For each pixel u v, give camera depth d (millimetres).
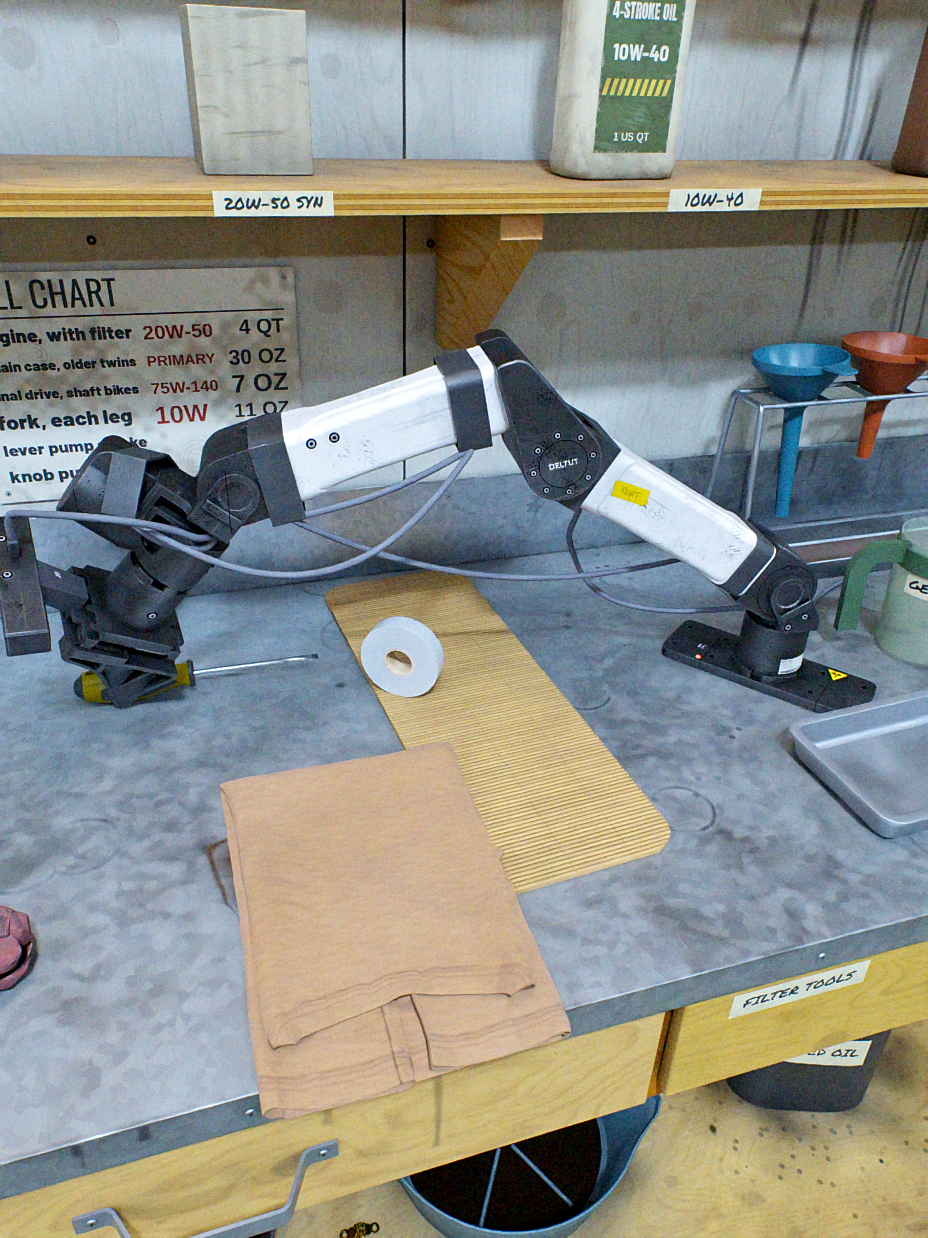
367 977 612
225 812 745
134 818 740
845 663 966
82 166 737
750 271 1051
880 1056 1229
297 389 956
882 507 1285
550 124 907
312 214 687
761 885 703
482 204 721
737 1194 1177
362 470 729
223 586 1041
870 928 673
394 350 971
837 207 815
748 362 1110
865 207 823
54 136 790
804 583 844
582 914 673
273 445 695
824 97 977
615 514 788
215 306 892
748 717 881
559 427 717
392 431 717
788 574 845
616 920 670
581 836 734
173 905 668
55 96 777
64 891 675
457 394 701
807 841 745
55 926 649
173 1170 590
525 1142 1216
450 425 721
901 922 681
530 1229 1129
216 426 950
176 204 658
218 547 748
